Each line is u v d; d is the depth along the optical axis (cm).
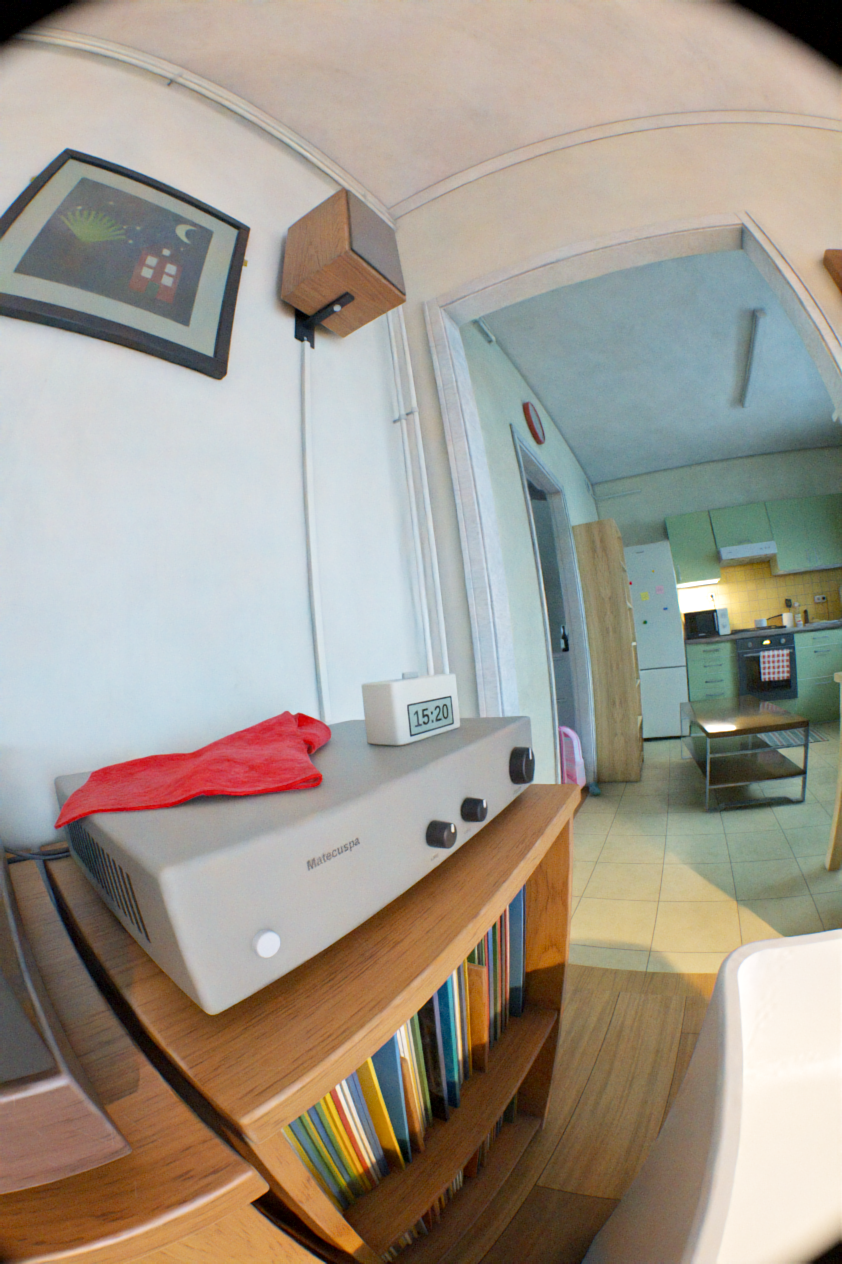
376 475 93.0
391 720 37.6
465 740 36.8
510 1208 25.5
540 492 414.5
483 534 102.5
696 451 333.9
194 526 55.0
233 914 15.3
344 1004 15.8
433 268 105.5
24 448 33.6
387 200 104.5
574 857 169.1
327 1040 13.2
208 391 56.5
